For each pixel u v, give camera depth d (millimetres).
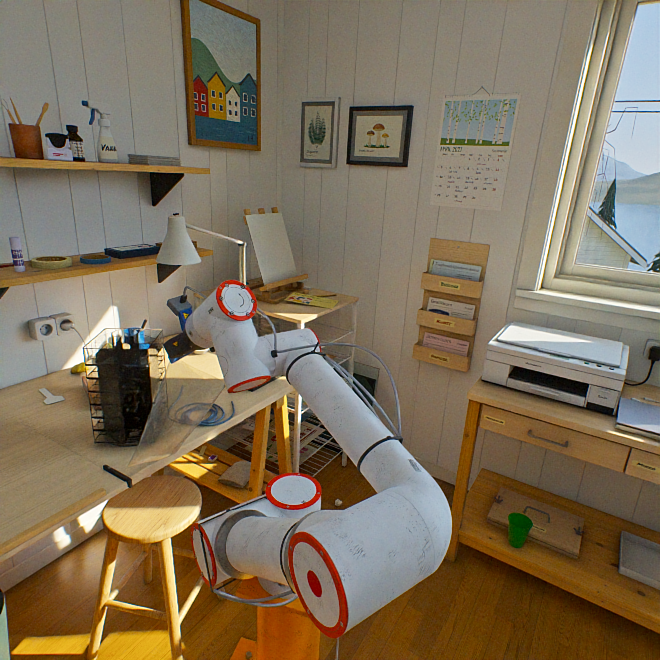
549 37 1693
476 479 2141
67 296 1626
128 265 1558
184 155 1903
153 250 1694
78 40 1489
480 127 1876
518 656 1543
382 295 2301
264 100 2215
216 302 818
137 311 1874
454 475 2334
